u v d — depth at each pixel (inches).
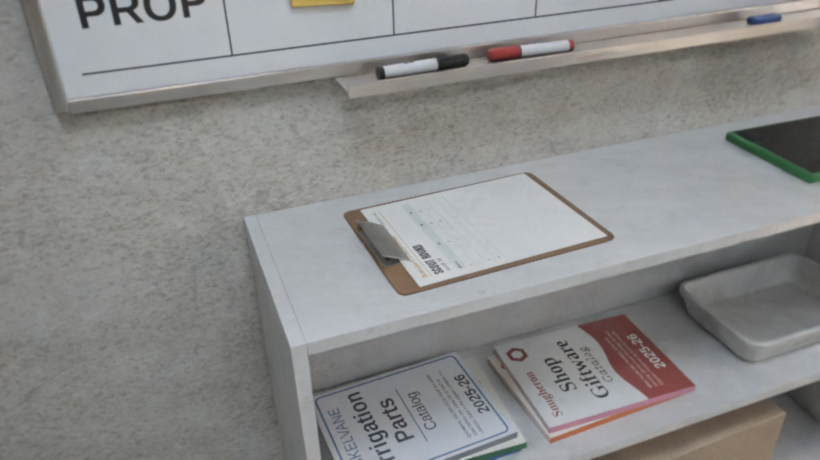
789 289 56.26
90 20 32.34
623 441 43.36
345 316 32.06
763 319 53.05
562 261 35.53
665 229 37.98
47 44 31.98
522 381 46.75
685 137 48.61
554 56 38.80
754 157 45.52
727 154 46.03
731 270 54.87
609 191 41.97
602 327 51.44
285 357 33.41
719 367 48.78
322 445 43.64
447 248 36.59
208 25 34.29
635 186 42.44
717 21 45.13
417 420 43.33
